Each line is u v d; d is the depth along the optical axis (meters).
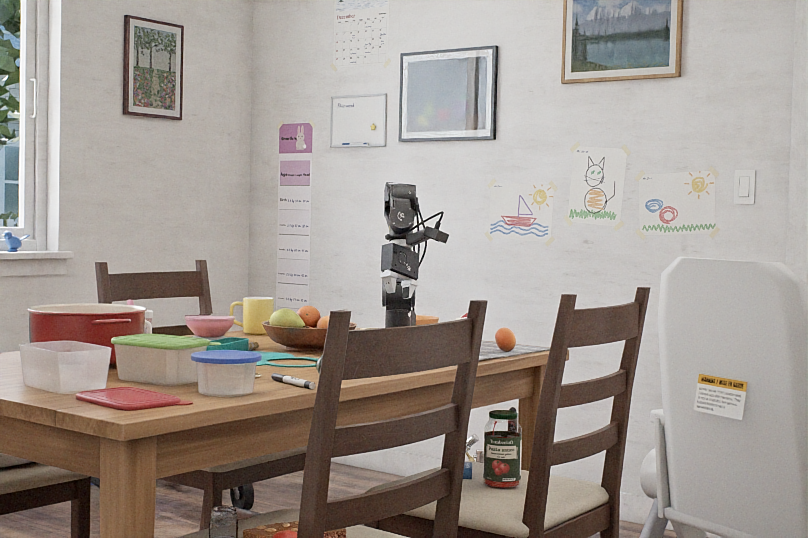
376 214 4.701
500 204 4.330
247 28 5.088
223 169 5.011
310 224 4.925
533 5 4.223
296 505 4.128
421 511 2.384
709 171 3.820
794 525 1.738
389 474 4.656
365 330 1.745
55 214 4.345
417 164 4.567
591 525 2.473
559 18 4.158
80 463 1.855
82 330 2.244
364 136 4.721
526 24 4.243
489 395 2.627
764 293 1.714
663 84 3.915
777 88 3.675
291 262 4.999
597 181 4.077
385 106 4.648
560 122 4.164
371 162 4.712
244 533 2.049
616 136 4.028
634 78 3.957
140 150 4.635
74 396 1.944
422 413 1.904
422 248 4.561
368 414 2.267
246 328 2.976
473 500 2.385
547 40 4.190
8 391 1.979
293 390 2.068
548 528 2.324
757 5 3.709
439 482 1.984
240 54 5.061
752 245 3.737
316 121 4.892
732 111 3.768
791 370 1.695
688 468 1.911
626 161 4.007
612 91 4.034
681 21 3.857
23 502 2.567
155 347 2.072
